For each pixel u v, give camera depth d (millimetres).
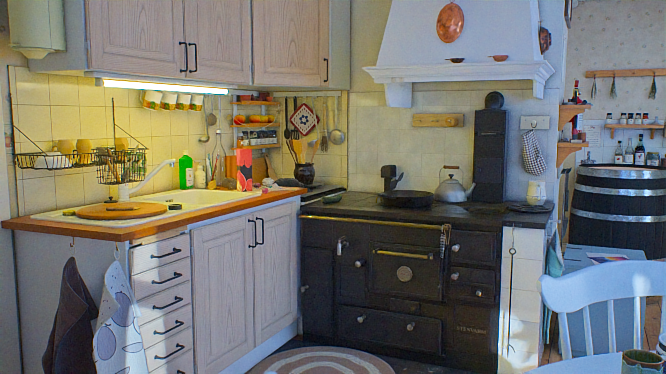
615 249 3442
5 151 2263
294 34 3362
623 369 1136
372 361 3055
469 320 2929
